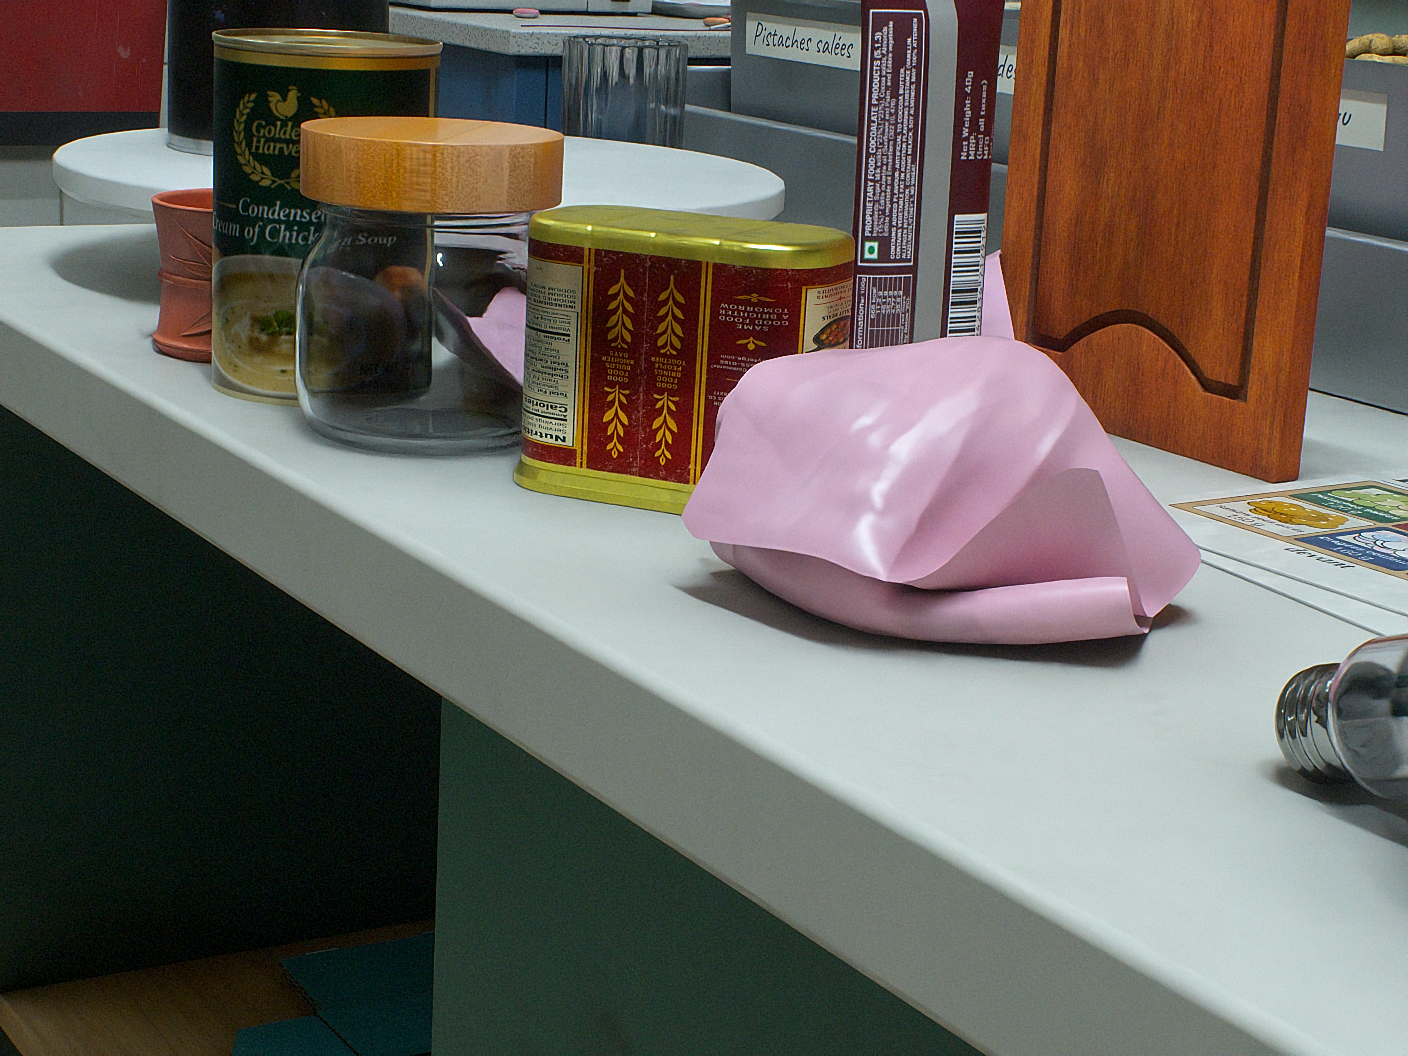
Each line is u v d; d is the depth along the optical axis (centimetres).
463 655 70.4
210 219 95.4
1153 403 90.7
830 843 55.4
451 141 80.9
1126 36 90.2
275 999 137.9
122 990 138.0
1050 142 94.1
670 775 61.1
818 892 56.0
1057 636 64.2
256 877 143.2
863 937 54.6
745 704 59.9
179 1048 131.6
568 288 77.7
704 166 122.5
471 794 78.9
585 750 64.7
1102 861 51.3
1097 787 55.6
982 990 51.2
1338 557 75.7
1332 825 54.0
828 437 66.6
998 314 89.5
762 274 75.1
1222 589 72.4
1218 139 86.9
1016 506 64.1
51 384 100.1
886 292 84.7
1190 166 88.1
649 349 77.0
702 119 141.2
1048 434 67.0
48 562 132.8
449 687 71.3
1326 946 47.6
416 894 148.8
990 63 84.8
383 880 147.5
